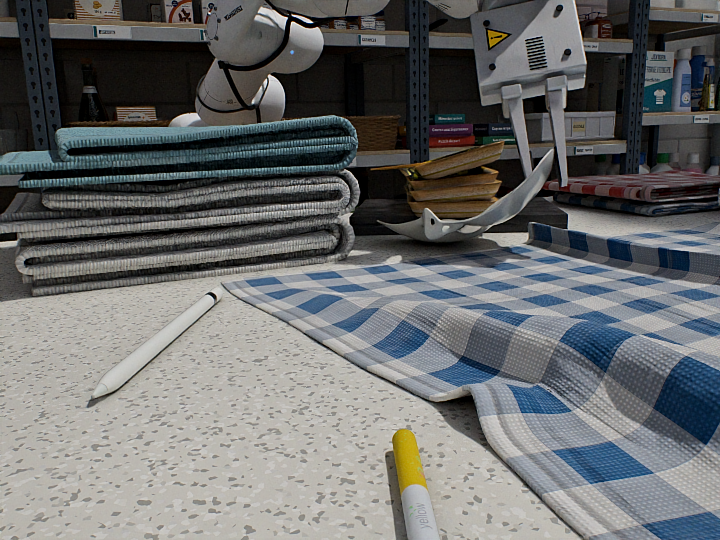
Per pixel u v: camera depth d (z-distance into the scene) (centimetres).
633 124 270.9
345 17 239.1
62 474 21.9
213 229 51.6
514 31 57.6
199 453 23.1
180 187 50.3
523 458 21.7
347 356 32.0
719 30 311.7
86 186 47.6
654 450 22.0
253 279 49.0
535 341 27.4
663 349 24.0
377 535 18.2
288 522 18.9
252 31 89.5
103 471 22.0
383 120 229.1
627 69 267.1
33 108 181.9
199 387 29.1
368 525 18.6
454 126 244.2
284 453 22.9
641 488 19.8
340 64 279.3
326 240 54.7
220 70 103.2
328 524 18.7
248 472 21.7
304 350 33.5
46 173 45.8
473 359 29.8
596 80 336.0
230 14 86.3
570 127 264.9
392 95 291.9
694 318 36.7
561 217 67.3
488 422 23.5
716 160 304.8
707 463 20.8
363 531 18.4
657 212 76.0
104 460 22.8
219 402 27.4
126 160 46.5
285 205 52.4
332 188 53.7
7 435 24.9
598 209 84.0
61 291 47.1
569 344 26.2
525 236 65.5
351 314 37.7
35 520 19.3
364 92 286.1
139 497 20.4
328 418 25.6
